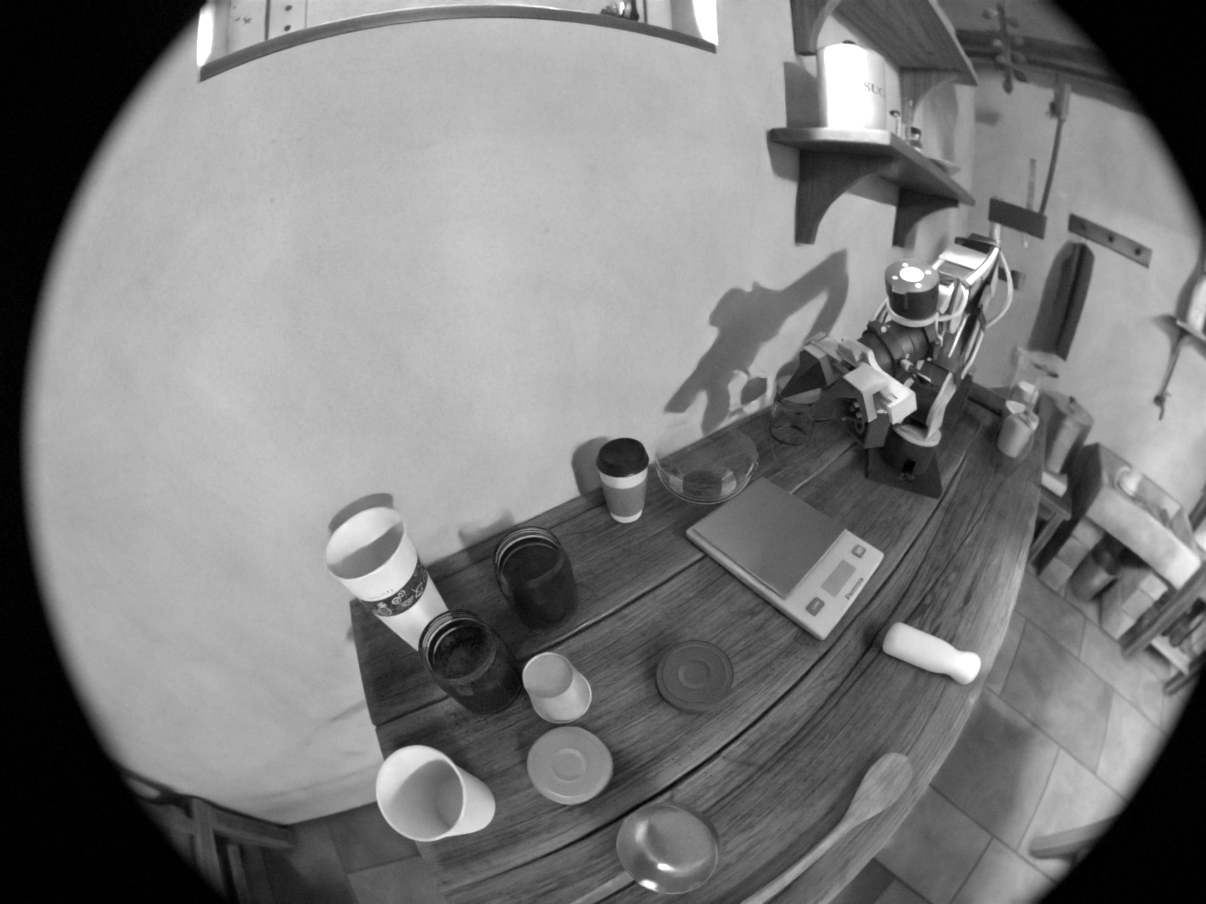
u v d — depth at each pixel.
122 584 0.169
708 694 0.317
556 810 0.235
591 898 0.158
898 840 0.527
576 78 0.288
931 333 0.336
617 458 0.474
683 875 0.175
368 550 0.330
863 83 0.322
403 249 0.296
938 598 0.370
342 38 0.143
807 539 0.451
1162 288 0.449
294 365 0.276
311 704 0.432
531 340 0.424
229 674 0.311
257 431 0.272
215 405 0.231
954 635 0.323
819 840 0.188
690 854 0.191
